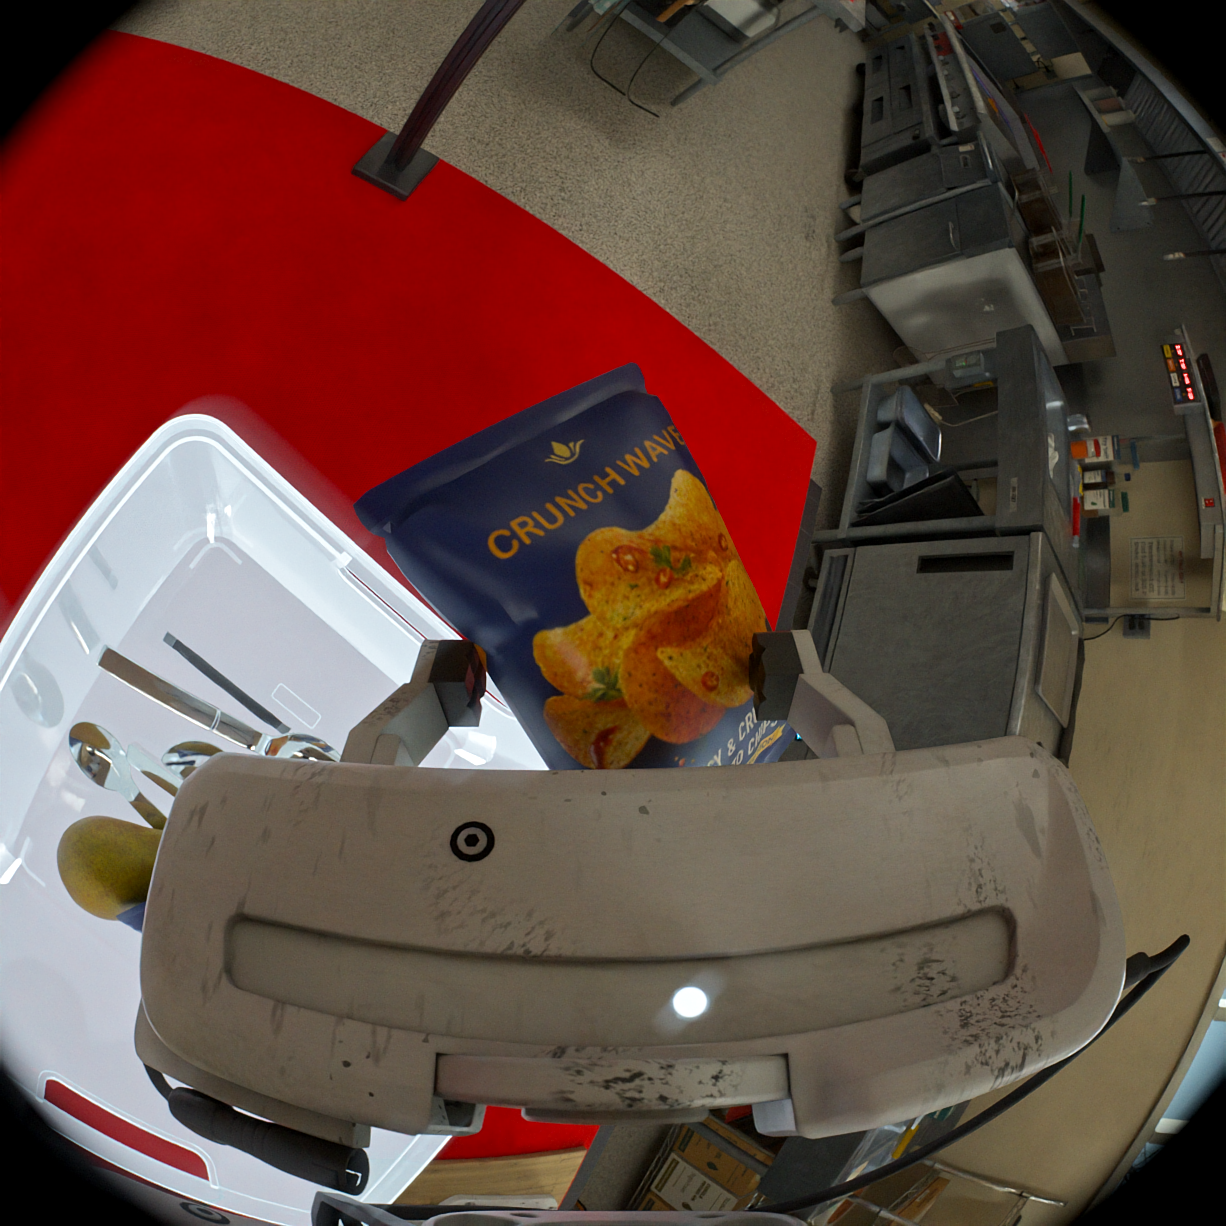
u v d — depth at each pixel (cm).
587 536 13.8
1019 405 146.1
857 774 10.8
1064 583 146.6
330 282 38.5
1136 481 166.8
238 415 35.3
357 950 8.6
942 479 172.5
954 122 183.3
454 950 8.5
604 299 53.4
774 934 8.5
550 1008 8.0
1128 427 173.3
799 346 211.4
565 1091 5.8
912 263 186.4
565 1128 49.6
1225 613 123.7
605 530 14.1
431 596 13.1
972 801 10.0
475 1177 41.5
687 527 15.4
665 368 57.7
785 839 9.9
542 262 49.4
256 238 34.4
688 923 8.8
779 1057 6.9
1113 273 186.7
